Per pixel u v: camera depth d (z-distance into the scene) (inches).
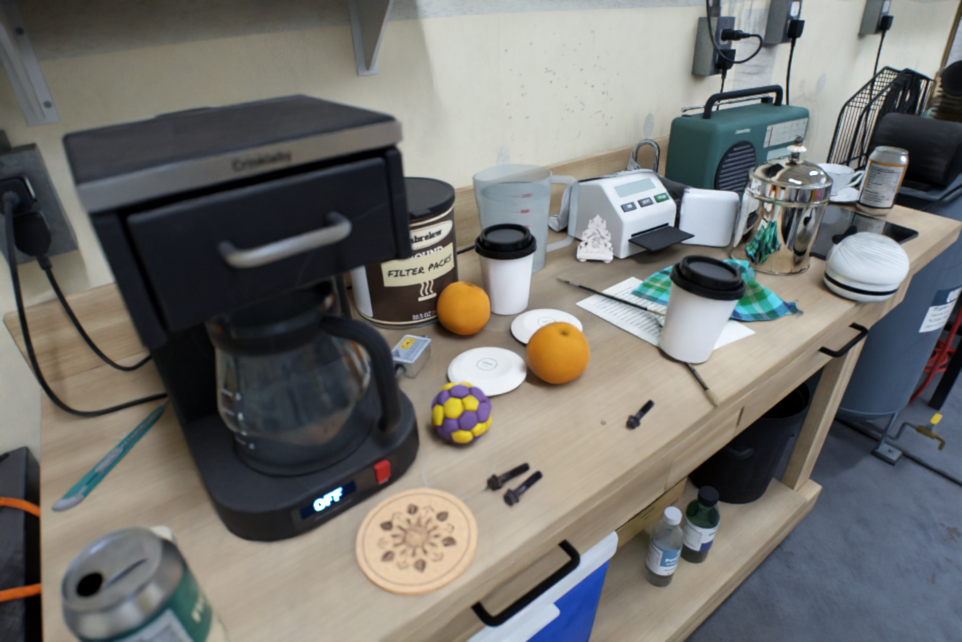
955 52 81.78
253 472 17.68
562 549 22.43
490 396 23.40
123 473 20.22
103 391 24.78
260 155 12.12
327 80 28.62
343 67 28.83
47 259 22.26
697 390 23.11
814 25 54.90
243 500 16.67
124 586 11.13
